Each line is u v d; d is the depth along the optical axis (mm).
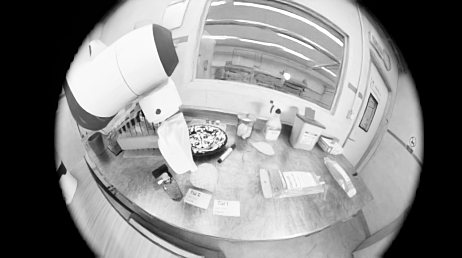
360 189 290
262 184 328
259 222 215
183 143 179
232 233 183
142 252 67
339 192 296
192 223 184
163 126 140
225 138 469
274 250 608
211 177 314
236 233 184
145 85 80
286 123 675
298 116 530
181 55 492
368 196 230
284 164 431
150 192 212
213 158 397
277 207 257
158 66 72
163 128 133
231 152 447
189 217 195
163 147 127
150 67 65
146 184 226
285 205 263
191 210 213
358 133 741
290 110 671
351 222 645
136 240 85
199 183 286
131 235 87
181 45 448
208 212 221
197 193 260
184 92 644
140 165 273
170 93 156
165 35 55
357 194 266
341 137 735
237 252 590
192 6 252
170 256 98
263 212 242
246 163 405
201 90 637
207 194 265
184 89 632
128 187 186
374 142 693
